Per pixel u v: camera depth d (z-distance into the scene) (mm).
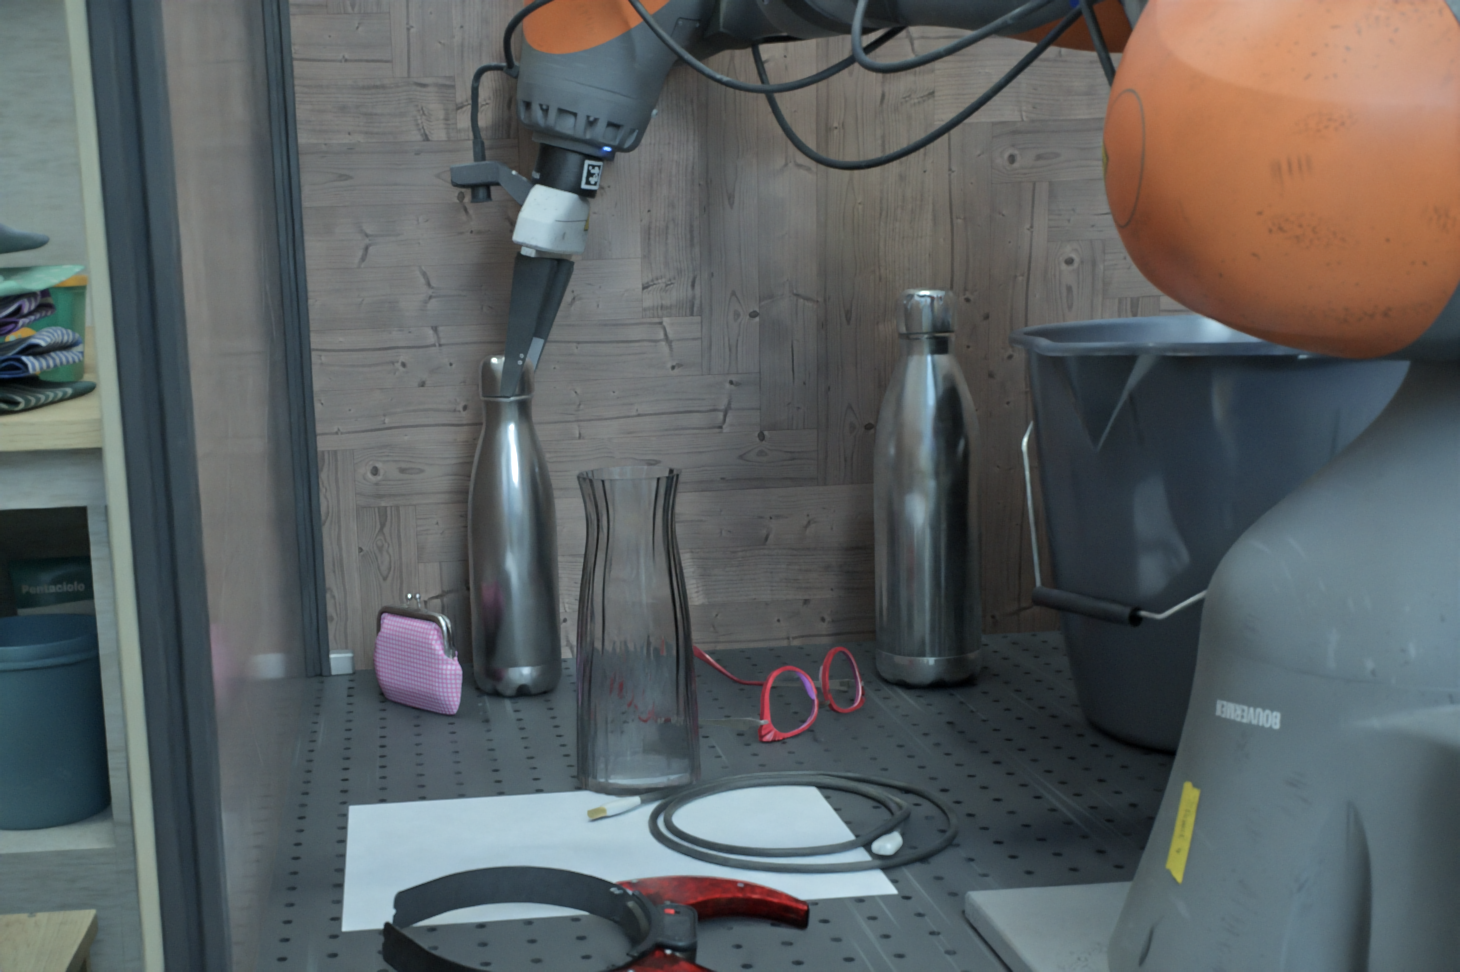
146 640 562
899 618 1382
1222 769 759
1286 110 664
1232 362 1087
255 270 1154
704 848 1049
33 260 2338
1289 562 739
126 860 1863
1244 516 1111
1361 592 711
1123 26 1098
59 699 1899
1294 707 727
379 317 1463
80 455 1782
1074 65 1480
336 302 1458
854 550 1538
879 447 1376
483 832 1093
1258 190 674
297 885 1016
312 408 1452
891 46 1463
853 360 1508
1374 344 711
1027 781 1157
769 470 1518
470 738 1298
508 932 937
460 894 942
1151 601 1159
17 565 2191
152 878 576
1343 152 659
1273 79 669
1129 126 722
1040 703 1339
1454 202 659
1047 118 1486
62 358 1904
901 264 1497
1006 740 1253
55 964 1633
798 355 1502
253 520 1030
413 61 1429
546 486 1386
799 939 916
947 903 957
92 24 527
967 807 1110
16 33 2286
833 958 891
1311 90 662
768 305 1492
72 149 2316
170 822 573
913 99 1473
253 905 907
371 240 1452
